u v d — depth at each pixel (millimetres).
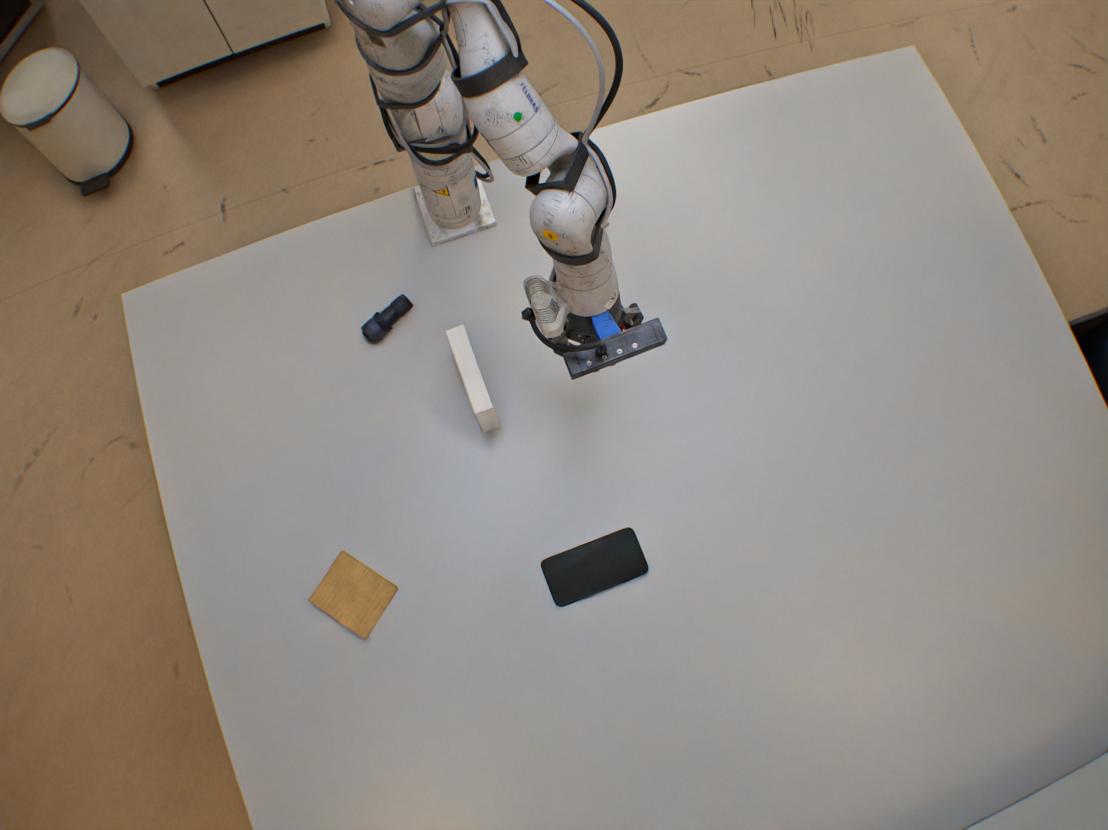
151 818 1804
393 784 1174
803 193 1403
